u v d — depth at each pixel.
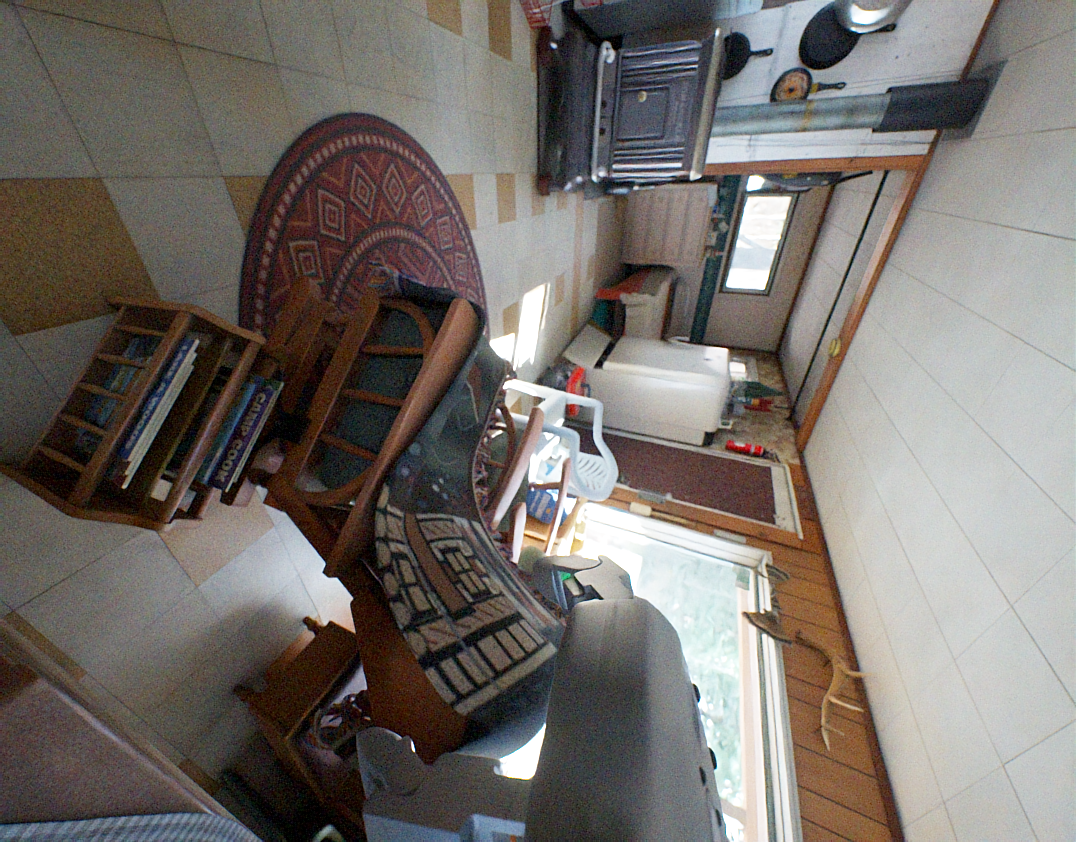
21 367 0.685
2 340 0.661
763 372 4.884
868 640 1.938
